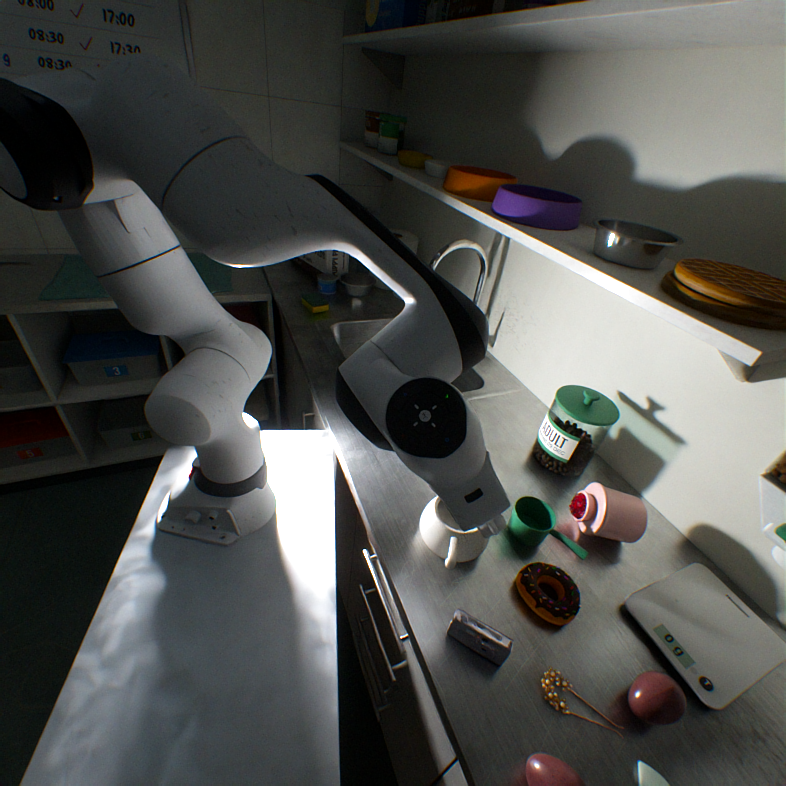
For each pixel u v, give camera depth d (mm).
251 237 352
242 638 632
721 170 673
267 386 2201
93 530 1600
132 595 662
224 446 627
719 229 689
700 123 691
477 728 523
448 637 607
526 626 635
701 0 470
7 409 1437
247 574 713
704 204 704
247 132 1603
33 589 1401
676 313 548
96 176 374
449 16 1021
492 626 629
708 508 773
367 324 1414
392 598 820
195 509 733
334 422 962
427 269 398
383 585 864
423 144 1535
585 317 969
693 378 763
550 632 633
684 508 816
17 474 1627
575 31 698
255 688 583
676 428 807
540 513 785
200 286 545
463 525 437
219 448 628
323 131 1704
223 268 1679
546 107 983
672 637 633
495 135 1163
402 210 1780
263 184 344
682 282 574
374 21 1321
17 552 1494
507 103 1100
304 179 365
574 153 930
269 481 883
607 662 608
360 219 379
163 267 495
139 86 316
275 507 827
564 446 860
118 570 691
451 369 408
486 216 887
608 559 754
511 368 1252
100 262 469
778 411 651
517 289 1174
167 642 615
